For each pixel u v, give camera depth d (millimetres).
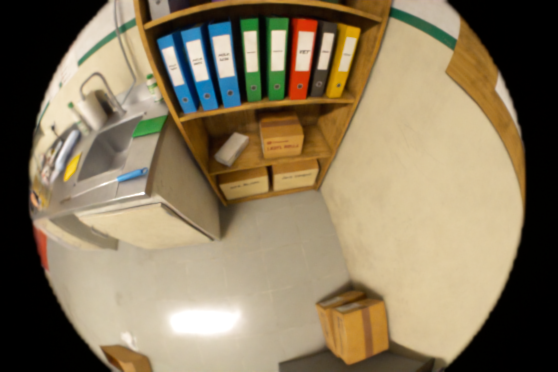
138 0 148
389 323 610
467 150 269
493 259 156
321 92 631
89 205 366
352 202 962
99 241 868
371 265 813
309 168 1144
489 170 200
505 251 107
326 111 960
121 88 565
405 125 488
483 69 109
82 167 455
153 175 463
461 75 202
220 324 890
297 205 1368
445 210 370
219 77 480
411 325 450
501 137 133
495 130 154
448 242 353
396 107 506
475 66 135
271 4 456
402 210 572
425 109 384
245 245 1191
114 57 409
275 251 1176
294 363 716
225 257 1139
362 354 503
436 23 180
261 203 1369
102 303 761
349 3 428
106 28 241
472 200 267
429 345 290
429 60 294
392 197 624
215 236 1076
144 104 642
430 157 410
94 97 464
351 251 1038
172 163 631
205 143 937
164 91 451
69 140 470
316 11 499
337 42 468
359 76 586
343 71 546
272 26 374
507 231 118
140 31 248
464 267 270
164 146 573
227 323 898
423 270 453
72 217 617
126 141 674
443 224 378
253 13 482
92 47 267
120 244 1097
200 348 772
